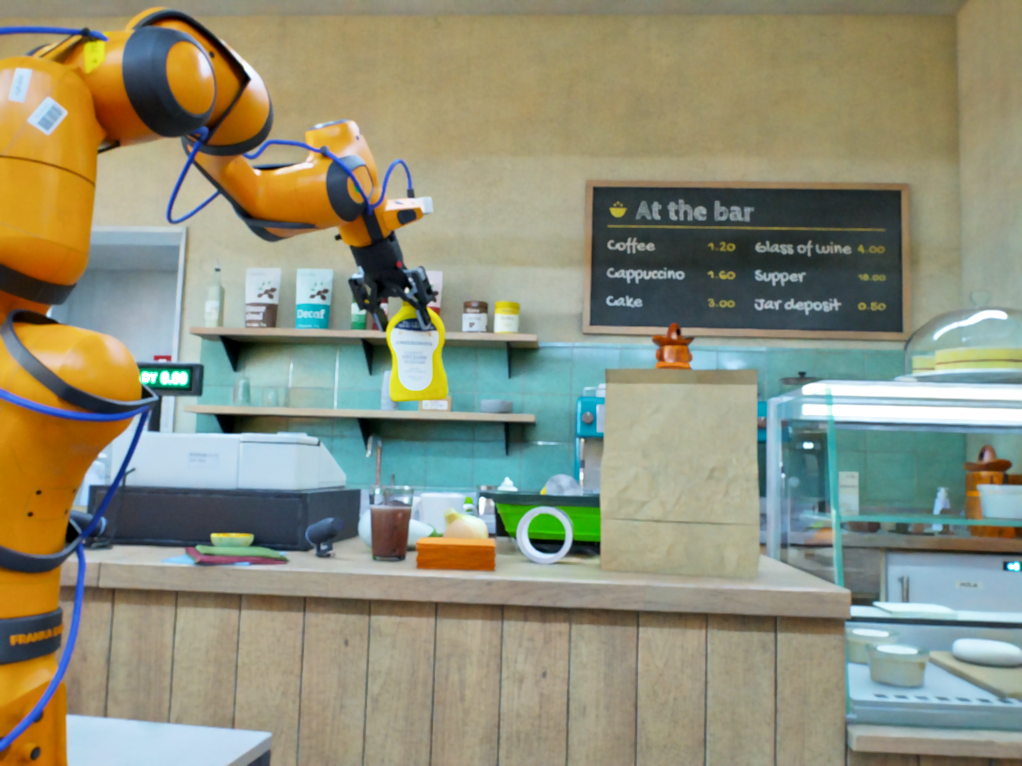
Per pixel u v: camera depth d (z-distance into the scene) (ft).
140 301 26.390
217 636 4.353
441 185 12.555
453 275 12.416
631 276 12.178
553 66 12.621
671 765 4.157
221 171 3.738
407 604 4.309
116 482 2.611
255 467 5.274
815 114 12.310
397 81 12.750
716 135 12.371
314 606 4.338
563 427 12.076
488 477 12.075
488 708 4.238
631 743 4.178
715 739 4.155
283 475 5.258
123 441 5.342
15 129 2.487
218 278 12.632
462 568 4.449
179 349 12.567
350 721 4.273
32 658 2.423
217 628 4.357
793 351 11.977
